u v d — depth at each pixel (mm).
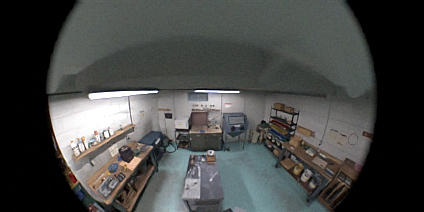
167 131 3131
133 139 1515
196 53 393
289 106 2121
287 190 850
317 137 1022
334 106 686
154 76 384
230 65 415
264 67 433
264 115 3464
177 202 911
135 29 217
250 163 2094
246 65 422
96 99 650
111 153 775
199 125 3089
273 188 1065
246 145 3094
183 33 329
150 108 2470
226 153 2696
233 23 260
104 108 818
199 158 1515
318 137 994
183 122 2692
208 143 2717
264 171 1668
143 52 360
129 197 491
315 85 512
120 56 339
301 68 467
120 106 1230
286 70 451
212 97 3157
